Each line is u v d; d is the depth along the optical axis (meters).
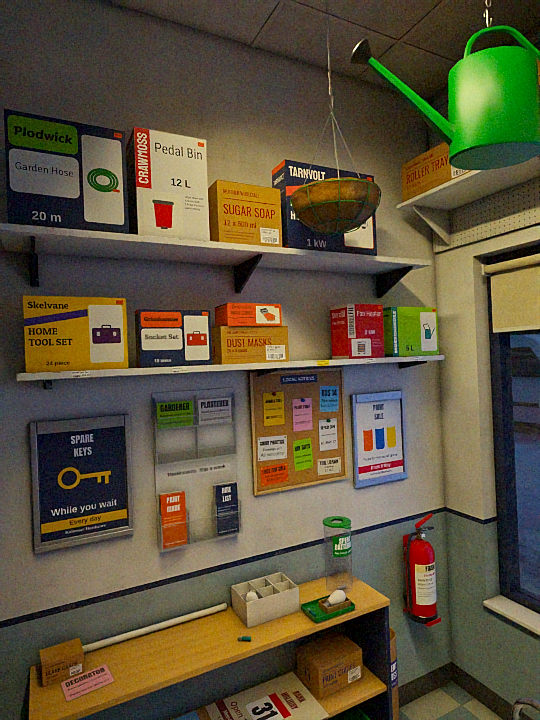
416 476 2.481
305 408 2.149
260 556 2.043
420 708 2.382
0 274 1.604
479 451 2.359
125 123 1.812
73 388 1.705
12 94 1.633
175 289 1.890
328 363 1.967
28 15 1.662
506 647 2.259
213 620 1.861
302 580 2.140
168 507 1.817
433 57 2.195
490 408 2.395
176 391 1.883
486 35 2.062
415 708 2.384
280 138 2.135
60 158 1.467
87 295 1.734
